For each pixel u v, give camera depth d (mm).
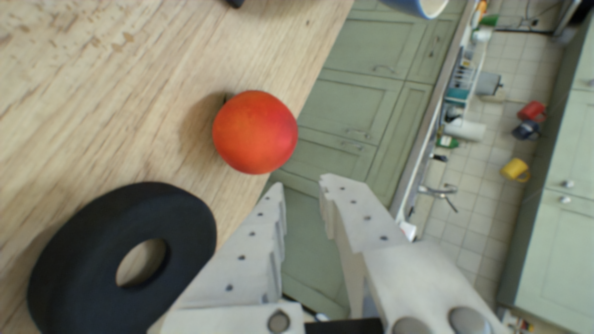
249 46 199
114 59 130
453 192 1410
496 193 1635
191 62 164
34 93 110
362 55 1586
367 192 102
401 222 1269
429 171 1789
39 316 120
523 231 1382
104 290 141
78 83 121
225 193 223
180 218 165
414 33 1511
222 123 172
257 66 212
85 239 122
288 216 1390
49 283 118
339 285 1196
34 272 124
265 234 86
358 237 80
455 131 1723
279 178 1475
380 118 1401
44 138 117
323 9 265
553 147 1363
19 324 129
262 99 175
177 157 175
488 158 1716
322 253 1269
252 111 169
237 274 73
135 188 147
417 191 1606
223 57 183
